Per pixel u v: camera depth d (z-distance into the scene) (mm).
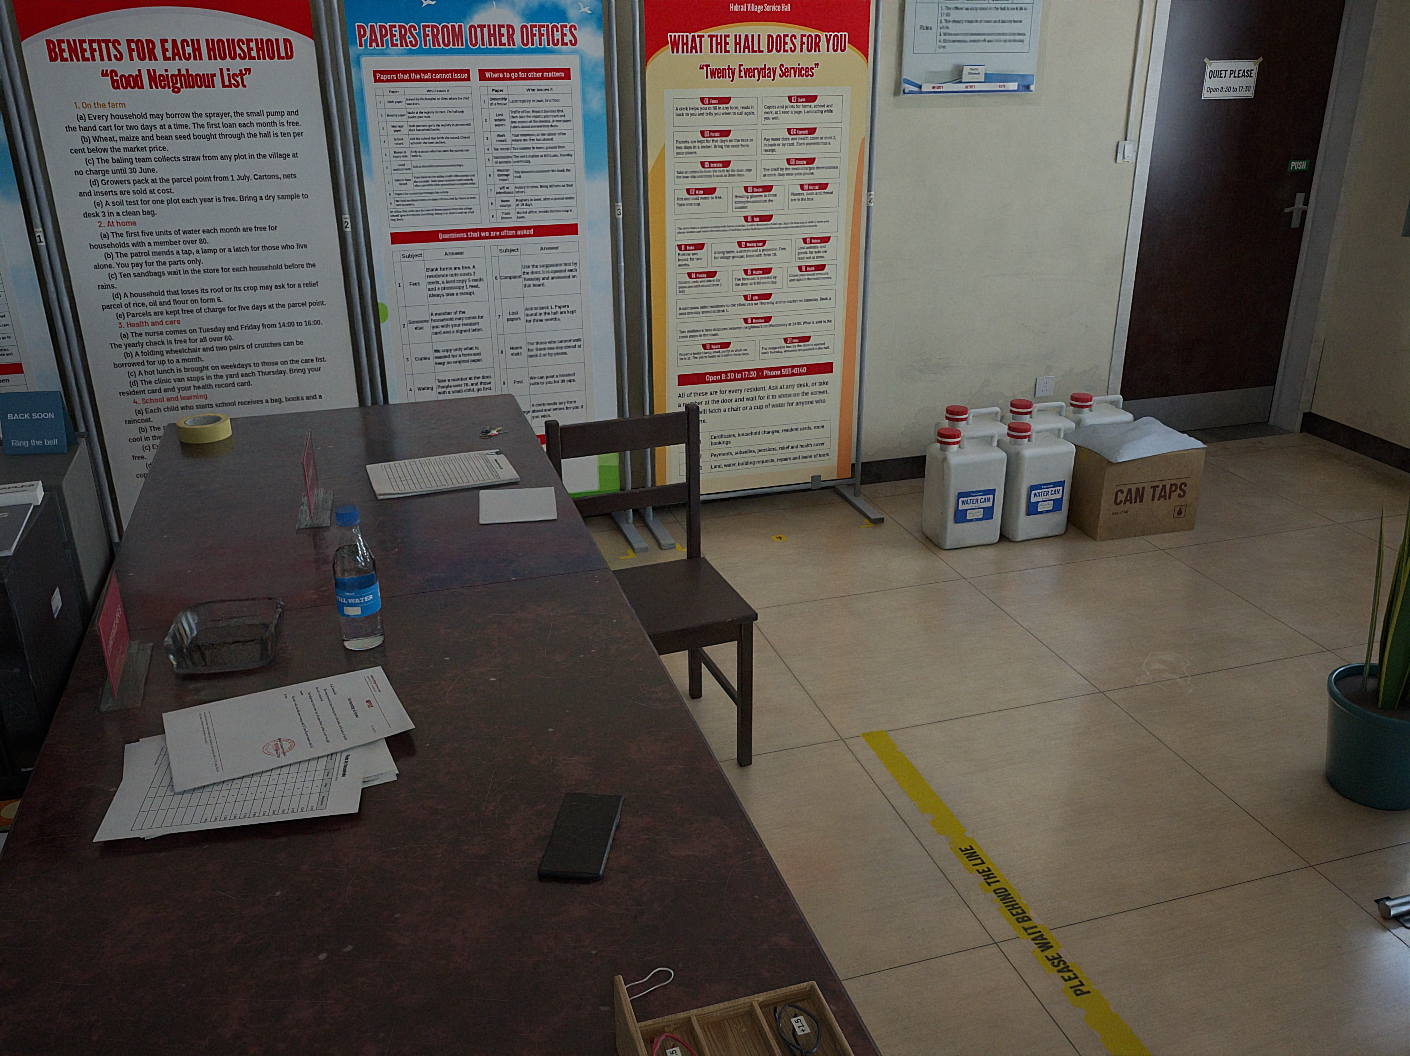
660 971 1184
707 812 1427
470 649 1811
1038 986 2314
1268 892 2564
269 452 2681
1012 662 3513
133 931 1240
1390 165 4932
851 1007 1139
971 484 4194
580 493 4382
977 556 4231
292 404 3947
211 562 2117
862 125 4187
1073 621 3757
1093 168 4711
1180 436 4342
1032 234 4736
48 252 3714
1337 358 5317
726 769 3005
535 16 3744
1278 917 2492
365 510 2348
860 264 4559
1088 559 4202
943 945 2419
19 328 3622
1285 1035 2197
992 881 2601
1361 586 3986
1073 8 4443
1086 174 4711
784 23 3982
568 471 4335
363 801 1450
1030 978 2333
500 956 1204
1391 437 5087
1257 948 2407
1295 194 5235
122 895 1293
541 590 2003
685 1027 1105
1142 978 2332
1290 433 5523
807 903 2539
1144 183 4798
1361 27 4910
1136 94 4636
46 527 1751
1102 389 5111
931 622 3755
